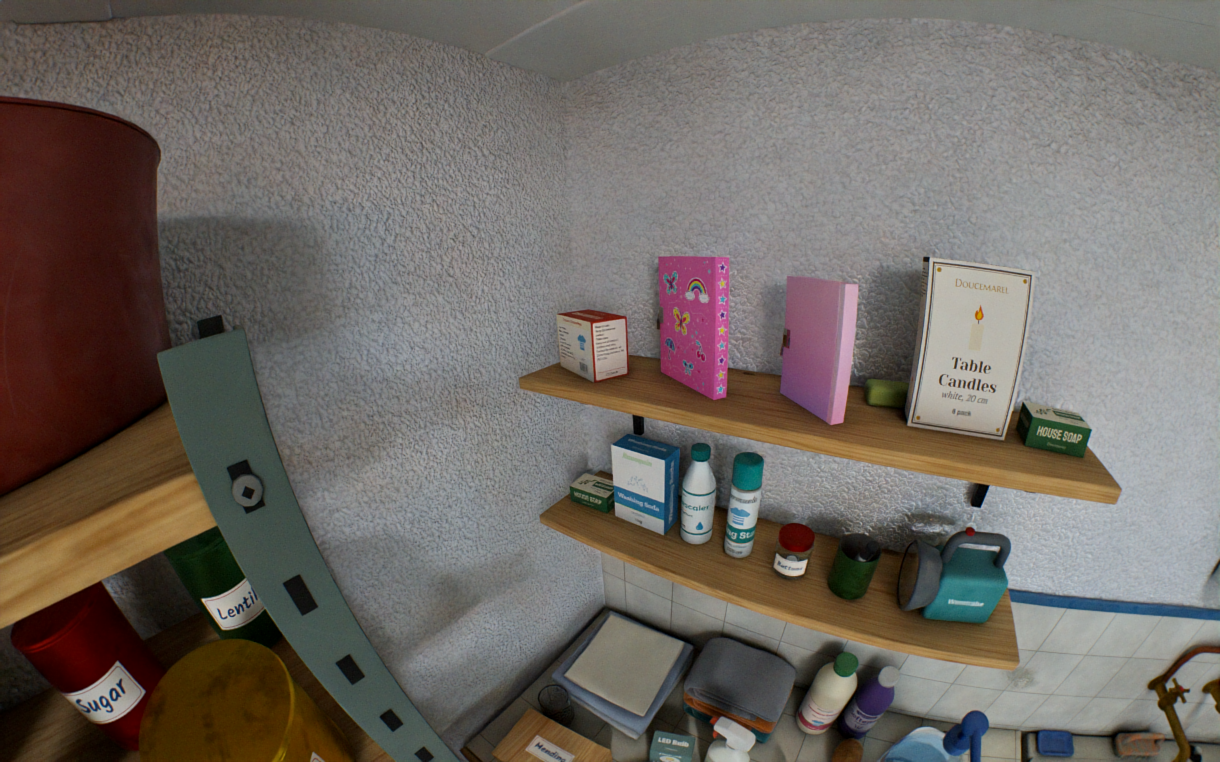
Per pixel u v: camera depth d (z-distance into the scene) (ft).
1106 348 1.030
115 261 0.336
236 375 0.311
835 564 1.767
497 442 2.460
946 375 1.284
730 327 2.295
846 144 1.616
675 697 2.735
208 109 0.826
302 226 1.321
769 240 2.015
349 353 1.605
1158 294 0.745
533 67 2.069
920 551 1.491
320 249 1.411
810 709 2.152
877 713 1.863
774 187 1.904
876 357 1.846
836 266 1.846
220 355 0.294
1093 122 0.757
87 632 0.315
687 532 2.282
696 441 2.649
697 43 1.837
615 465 2.483
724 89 1.865
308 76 1.130
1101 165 0.810
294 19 0.958
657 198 2.313
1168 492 0.772
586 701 2.575
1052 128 0.933
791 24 1.516
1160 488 0.816
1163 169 0.545
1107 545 1.079
